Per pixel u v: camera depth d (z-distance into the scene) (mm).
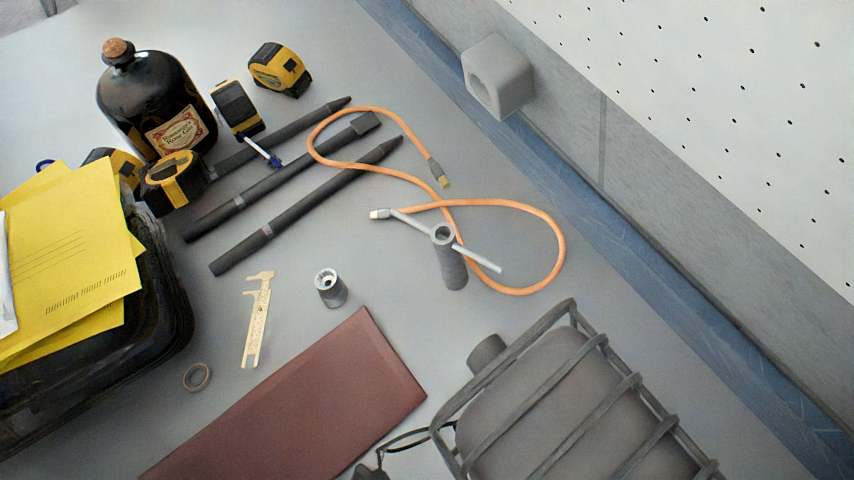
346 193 942
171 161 906
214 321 829
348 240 895
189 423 754
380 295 844
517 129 896
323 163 948
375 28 1154
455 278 823
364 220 913
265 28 1163
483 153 978
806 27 404
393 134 1006
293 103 1051
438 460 722
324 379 772
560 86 768
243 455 723
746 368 698
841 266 491
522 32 776
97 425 756
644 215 763
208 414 760
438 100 1046
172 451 732
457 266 811
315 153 956
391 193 940
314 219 917
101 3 1219
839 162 439
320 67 1099
